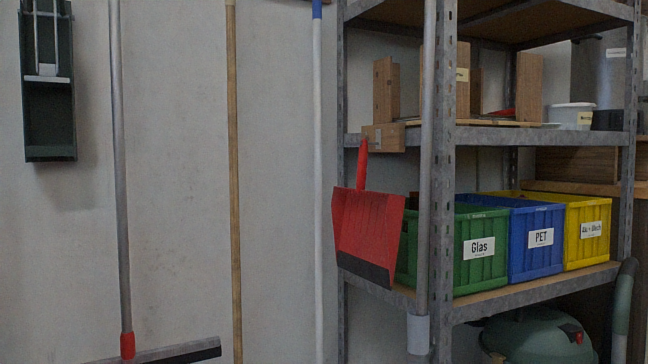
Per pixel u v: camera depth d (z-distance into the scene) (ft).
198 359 3.349
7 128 2.951
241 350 3.563
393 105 3.964
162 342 3.540
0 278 2.983
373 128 3.514
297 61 3.965
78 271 3.215
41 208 3.077
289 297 4.075
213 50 3.594
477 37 4.943
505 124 3.467
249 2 3.715
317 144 3.790
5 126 2.945
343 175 4.093
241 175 3.777
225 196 3.720
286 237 4.021
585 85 4.969
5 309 3.008
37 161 3.037
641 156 5.175
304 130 4.042
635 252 4.374
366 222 3.482
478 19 4.093
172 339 3.578
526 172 5.617
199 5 3.516
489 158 5.264
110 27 2.930
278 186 3.951
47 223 3.100
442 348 3.024
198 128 3.575
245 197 3.807
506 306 3.335
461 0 3.718
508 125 3.539
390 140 3.319
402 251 3.604
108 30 3.212
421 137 2.839
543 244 3.694
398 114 3.997
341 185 4.132
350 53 4.230
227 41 3.372
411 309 3.047
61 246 3.152
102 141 3.240
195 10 3.504
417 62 4.637
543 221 3.708
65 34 3.070
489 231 3.386
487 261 3.397
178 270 3.568
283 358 4.084
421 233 2.879
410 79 4.605
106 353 3.341
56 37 2.858
